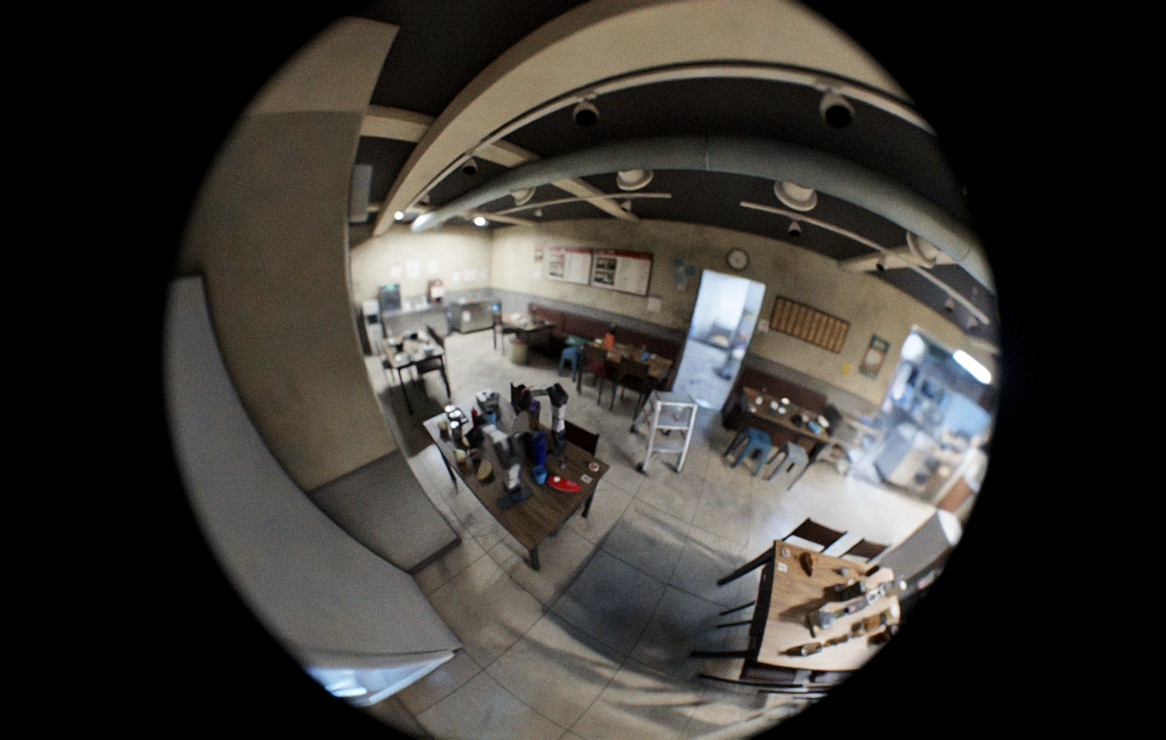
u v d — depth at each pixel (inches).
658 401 75.34
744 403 84.80
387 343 92.78
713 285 245.52
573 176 46.65
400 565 27.26
